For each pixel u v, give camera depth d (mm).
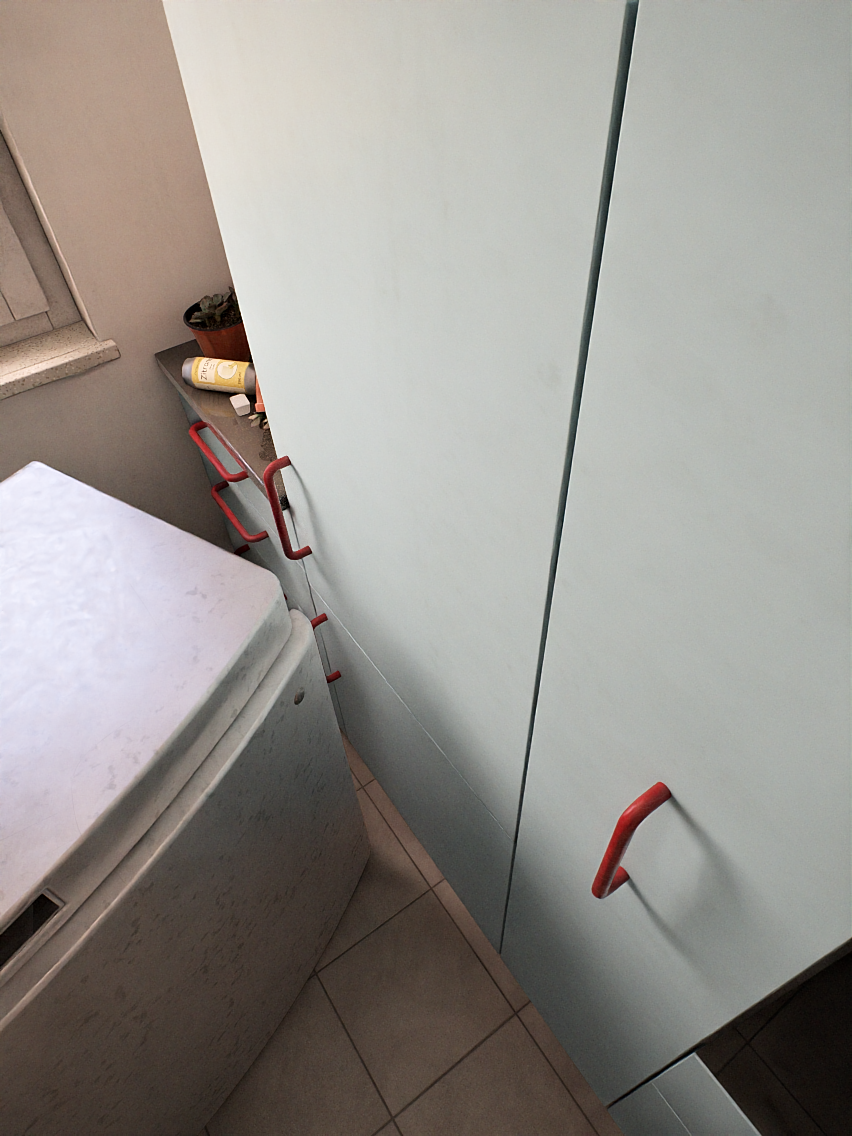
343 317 668
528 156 382
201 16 628
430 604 829
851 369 289
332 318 690
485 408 534
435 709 1011
